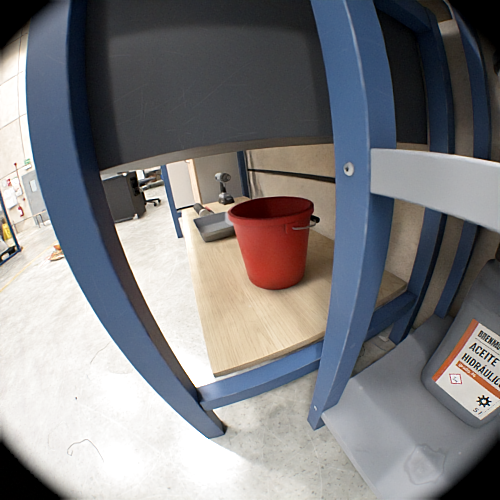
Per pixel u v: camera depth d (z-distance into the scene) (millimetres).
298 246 457
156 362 208
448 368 206
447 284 363
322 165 794
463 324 190
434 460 127
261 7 136
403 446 175
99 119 141
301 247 466
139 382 489
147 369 208
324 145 740
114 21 100
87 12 81
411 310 430
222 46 149
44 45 62
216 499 209
